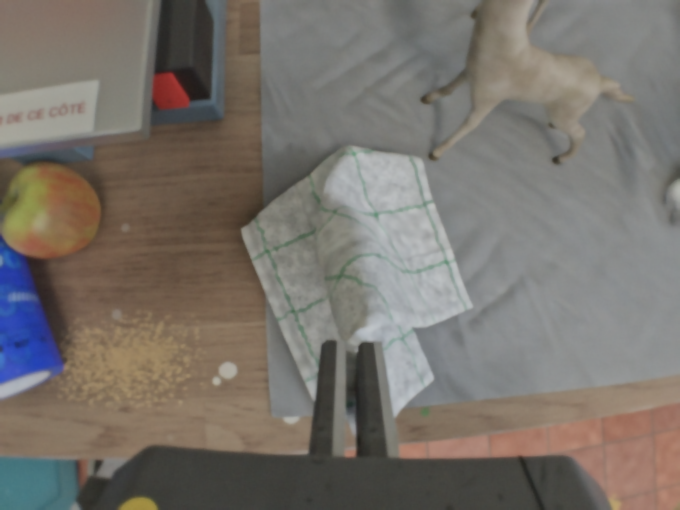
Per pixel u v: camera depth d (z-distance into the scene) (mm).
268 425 286
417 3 344
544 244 314
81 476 1065
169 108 282
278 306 294
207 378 289
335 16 338
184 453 72
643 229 319
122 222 304
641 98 339
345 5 340
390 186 302
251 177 314
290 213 296
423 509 65
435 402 292
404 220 302
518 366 298
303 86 326
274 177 313
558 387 297
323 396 107
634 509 1107
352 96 326
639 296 310
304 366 288
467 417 292
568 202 320
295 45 332
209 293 299
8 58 181
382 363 123
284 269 296
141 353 290
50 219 244
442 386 294
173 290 298
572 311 306
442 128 325
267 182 312
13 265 255
